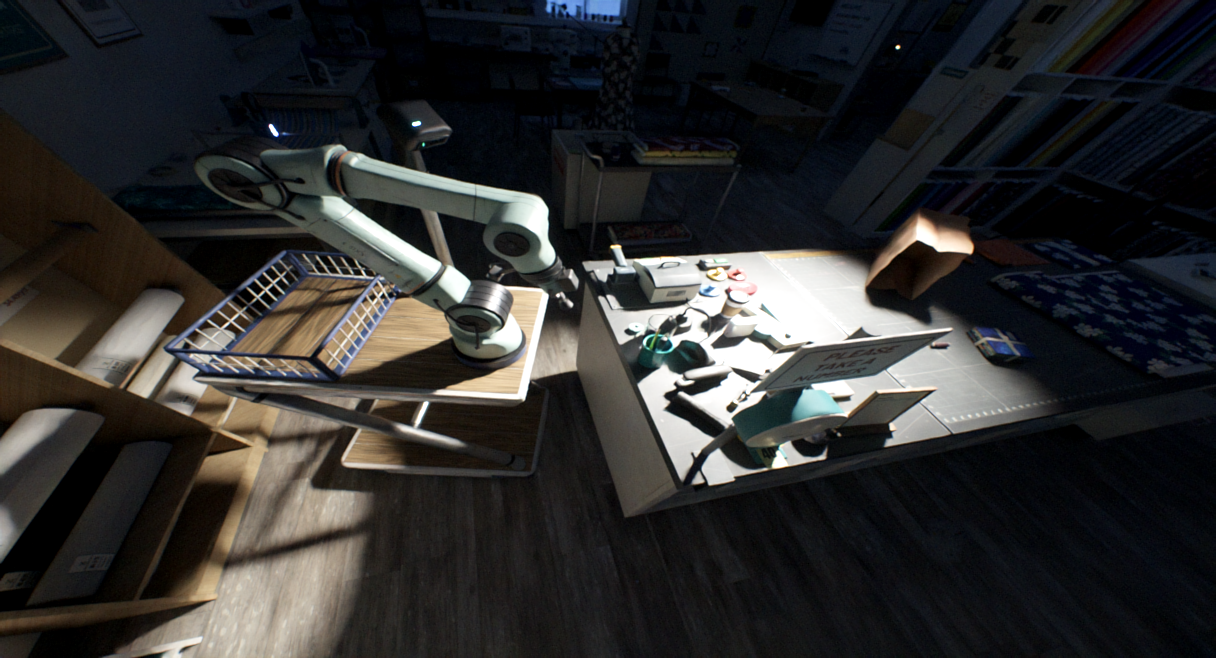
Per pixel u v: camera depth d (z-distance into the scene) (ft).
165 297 4.408
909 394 2.644
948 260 4.133
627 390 3.626
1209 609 4.733
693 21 18.821
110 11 5.288
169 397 4.353
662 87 21.368
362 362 2.893
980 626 4.403
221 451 4.867
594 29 18.389
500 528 4.745
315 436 5.425
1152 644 4.413
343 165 1.645
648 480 3.459
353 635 3.898
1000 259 5.161
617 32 9.792
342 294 3.382
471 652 3.877
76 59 4.748
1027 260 5.314
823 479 5.583
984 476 5.838
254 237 4.892
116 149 5.067
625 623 4.153
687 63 20.453
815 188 13.987
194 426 4.202
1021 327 4.178
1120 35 7.295
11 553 3.242
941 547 5.014
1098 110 8.868
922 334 1.333
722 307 3.809
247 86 8.361
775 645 4.120
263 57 9.254
